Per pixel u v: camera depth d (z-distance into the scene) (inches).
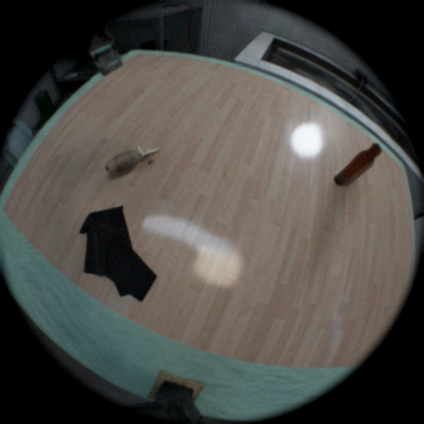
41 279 10.66
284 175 15.73
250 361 10.37
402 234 15.20
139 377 9.19
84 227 11.78
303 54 36.94
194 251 12.93
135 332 10.56
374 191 16.68
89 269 11.62
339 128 19.62
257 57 26.87
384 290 12.59
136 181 14.35
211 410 8.44
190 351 10.46
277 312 11.81
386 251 14.15
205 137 16.37
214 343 10.79
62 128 16.00
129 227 13.07
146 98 17.94
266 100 19.39
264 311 11.81
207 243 13.20
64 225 12.51
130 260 11.89
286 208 14.65
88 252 12.04
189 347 10.57
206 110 17.70
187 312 11.45
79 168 14.37
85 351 9.26
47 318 9.55
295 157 16.61
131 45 52.46
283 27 33.21
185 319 11.27
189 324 11.16
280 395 9.07
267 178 15.43
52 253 11.58
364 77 31.76
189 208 13.96
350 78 35.25
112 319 10.67
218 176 15.07
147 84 18.99
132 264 11.81
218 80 20.07
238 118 17.66
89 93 18.32
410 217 16.43
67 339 9.31
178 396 7.23
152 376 9.37
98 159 14.81
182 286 12.04
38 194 13.10
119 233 12.65
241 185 14.97
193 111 17.51
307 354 10.55
